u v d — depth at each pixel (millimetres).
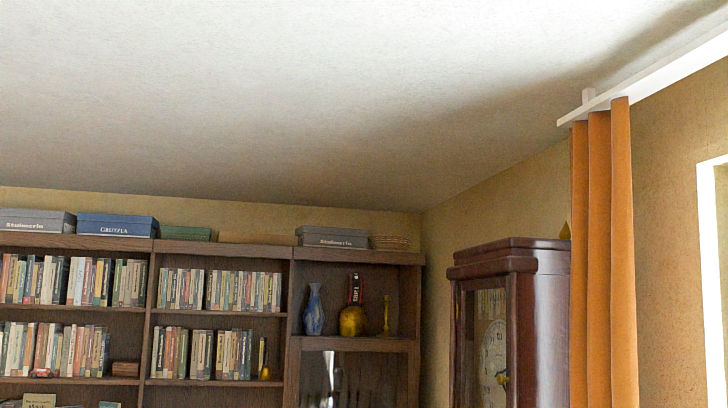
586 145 1495
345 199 3101
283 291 3204
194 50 1370
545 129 1850
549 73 1430
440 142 2027
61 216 2825
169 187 2948
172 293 2926
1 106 1811
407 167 2385
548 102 1620
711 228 1351
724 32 1044
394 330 3301
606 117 1429
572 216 1484
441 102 1648
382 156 2232
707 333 1311
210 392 3086
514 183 2276
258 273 3014
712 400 1291
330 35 1273
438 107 1688
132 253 3115
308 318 3024
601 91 1530
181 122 1906
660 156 1487
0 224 2797
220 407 3084
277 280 3023
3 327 2801
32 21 1256
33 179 2869
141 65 1466
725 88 1298
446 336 2893
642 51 1297
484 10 1147
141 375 2730
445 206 3028
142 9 1189
